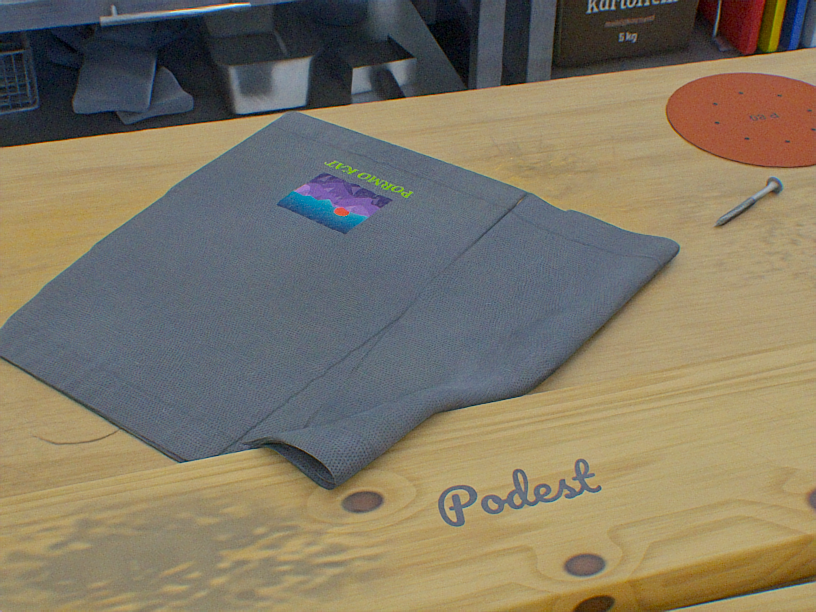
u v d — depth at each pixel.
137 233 0.820
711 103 0.950
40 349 0.735
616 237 0.815
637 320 0.763
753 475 0.630
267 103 2.270
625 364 0.734
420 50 2.460
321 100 2.317
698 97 0.957
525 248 0.807
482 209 0.843
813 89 0.967
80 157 0.892
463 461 0.636
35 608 0.566
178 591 0.574
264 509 0.610
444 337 0.742
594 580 0.580
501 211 0.842
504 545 0.595
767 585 0.612
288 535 0.599
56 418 0.697
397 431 0.636
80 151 0.898
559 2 2.214
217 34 2.490
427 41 2.488
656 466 0.634
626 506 0.614
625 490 0.622
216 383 0.715
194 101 2.311
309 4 2.602
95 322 0.754
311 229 0.825
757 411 0.664
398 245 0.813
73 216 0.839
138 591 0.573
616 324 0.761
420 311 0.759
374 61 2.401
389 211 0.841
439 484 0.624
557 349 0.725
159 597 0.571
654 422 0.657
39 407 0.704
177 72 2.390
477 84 2.179
